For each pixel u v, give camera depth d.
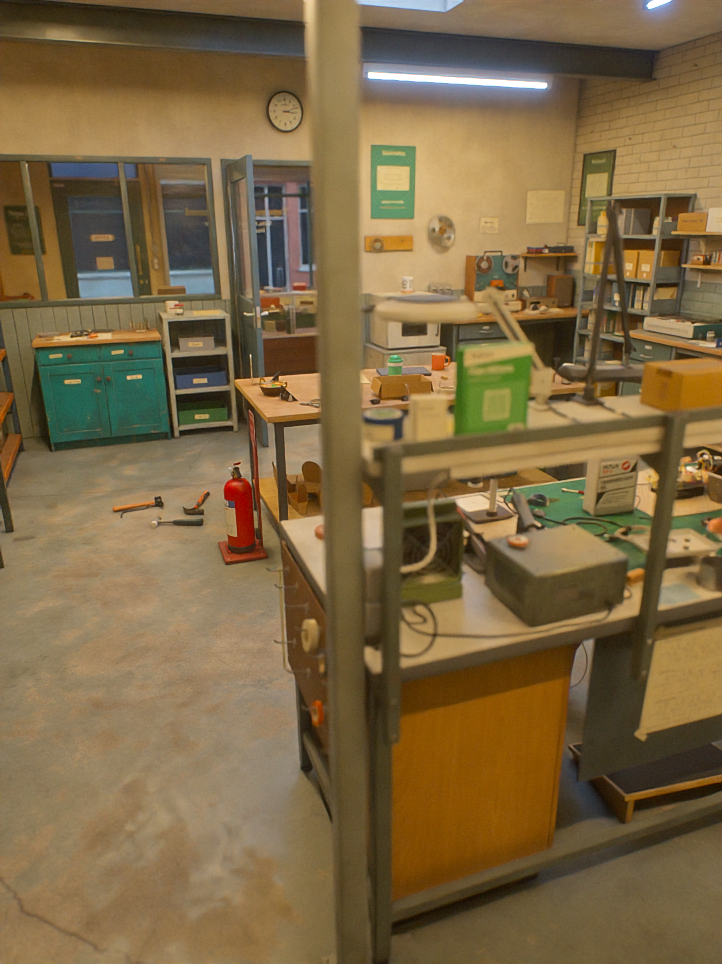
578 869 1.901
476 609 1.542
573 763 2.273
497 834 1.737
